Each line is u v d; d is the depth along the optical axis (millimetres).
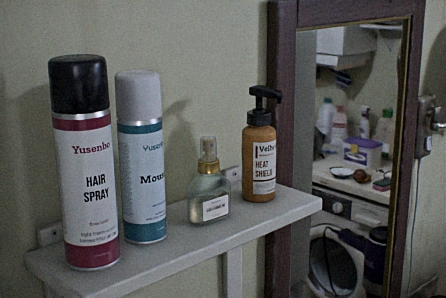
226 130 854
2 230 651
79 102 567
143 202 661
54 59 572
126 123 638
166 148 786
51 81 571
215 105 829
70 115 572
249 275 959
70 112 569
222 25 806
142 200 661
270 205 783
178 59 768
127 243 682
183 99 788
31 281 690
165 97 766
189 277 866
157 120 648
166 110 772
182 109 790
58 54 653
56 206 691
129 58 717
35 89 643
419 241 1348
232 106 852
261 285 985
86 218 601
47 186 678
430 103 1201
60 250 667
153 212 669
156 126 646
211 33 796
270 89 758
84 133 576
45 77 648
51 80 570
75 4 654
